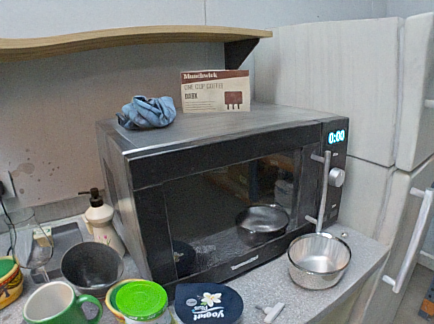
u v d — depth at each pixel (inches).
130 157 13.40
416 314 47.09
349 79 24.61
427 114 20.41
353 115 25.30
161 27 21.96
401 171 22.11
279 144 18.43
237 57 33.71
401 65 19.50
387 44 19.69
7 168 23.72
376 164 24.13
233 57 34.42
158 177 14.30
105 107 28.94
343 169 23.99
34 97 23.81
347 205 28.06
